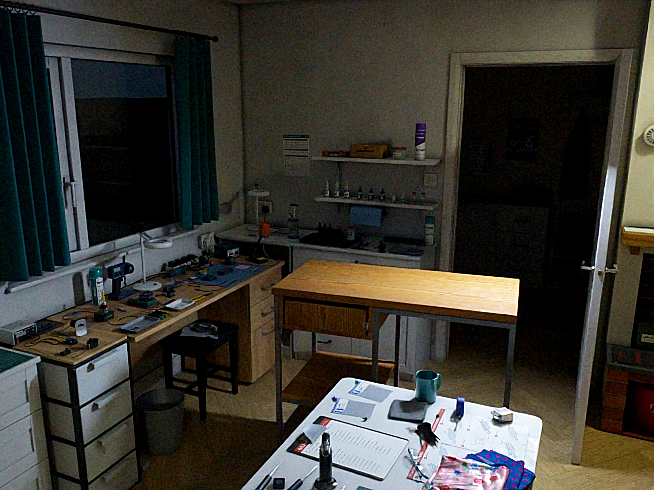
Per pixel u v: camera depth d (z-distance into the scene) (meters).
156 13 3.362
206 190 3.725
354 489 1.600
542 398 3.581
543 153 5.745
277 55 4.079
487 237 5.741
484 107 5.877
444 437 1.845
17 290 2.678
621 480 2.808
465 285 2.592
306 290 2.513
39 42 2.502
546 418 3.355
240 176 4.364
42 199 2.606
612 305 3.315
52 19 2.731
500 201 5.767
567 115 5.582
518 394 3.628
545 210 5.454
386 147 3.828
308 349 4.014
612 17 3.208
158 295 3.179
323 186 4.159
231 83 4.129
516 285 2.595
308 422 1.932
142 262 3.285
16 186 2.450
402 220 3.971
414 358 3.697
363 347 3.841
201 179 3.716
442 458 1.663
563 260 5.718
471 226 5.781
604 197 2.597
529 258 5.612
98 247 3.209
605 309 3.549
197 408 3.442
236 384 3.599
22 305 2.743
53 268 2.688
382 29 3.739
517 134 5.804
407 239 3.937
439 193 3.825
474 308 2.304
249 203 4.447
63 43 2.800
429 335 4.019
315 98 4.034
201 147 3.664
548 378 3.841
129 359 2.622
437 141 3.754
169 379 3.348
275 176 4.301
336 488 1.604
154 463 2.919
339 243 3.798
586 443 3.111
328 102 4.001
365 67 3.840
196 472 2.850
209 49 3.581
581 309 5.107
